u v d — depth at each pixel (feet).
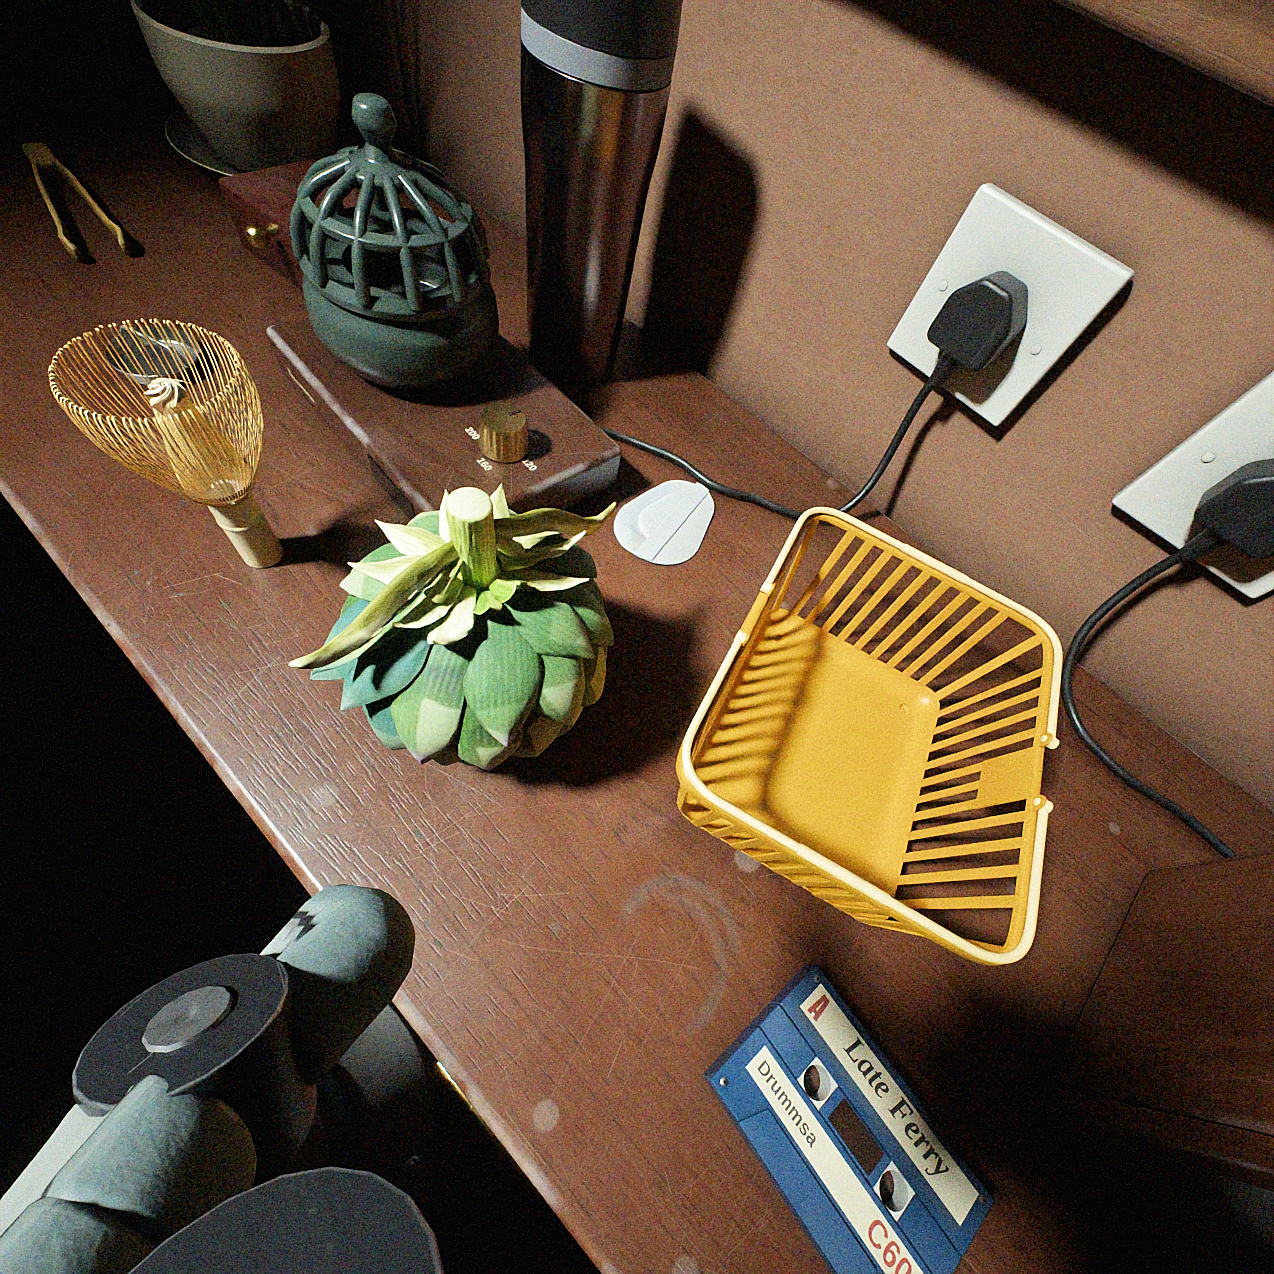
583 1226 0.644
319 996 0.197
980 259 0.964
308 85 1.360
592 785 0.894
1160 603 1.101
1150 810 1.087
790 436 1.452
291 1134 0.184
